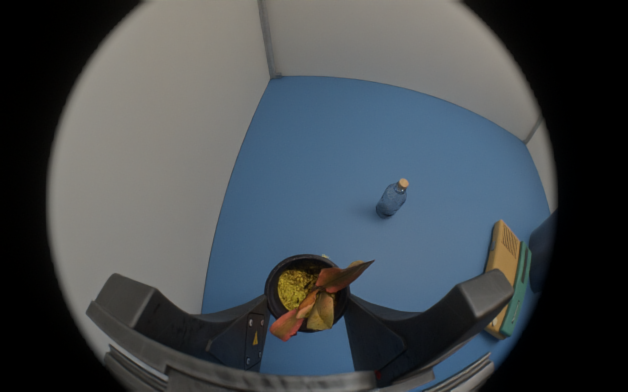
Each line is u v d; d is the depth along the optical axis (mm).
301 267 135
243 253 337
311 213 364
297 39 461
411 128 458
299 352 255
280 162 420
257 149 441
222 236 352
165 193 212
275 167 415
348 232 344
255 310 91
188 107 229
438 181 381
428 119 479
